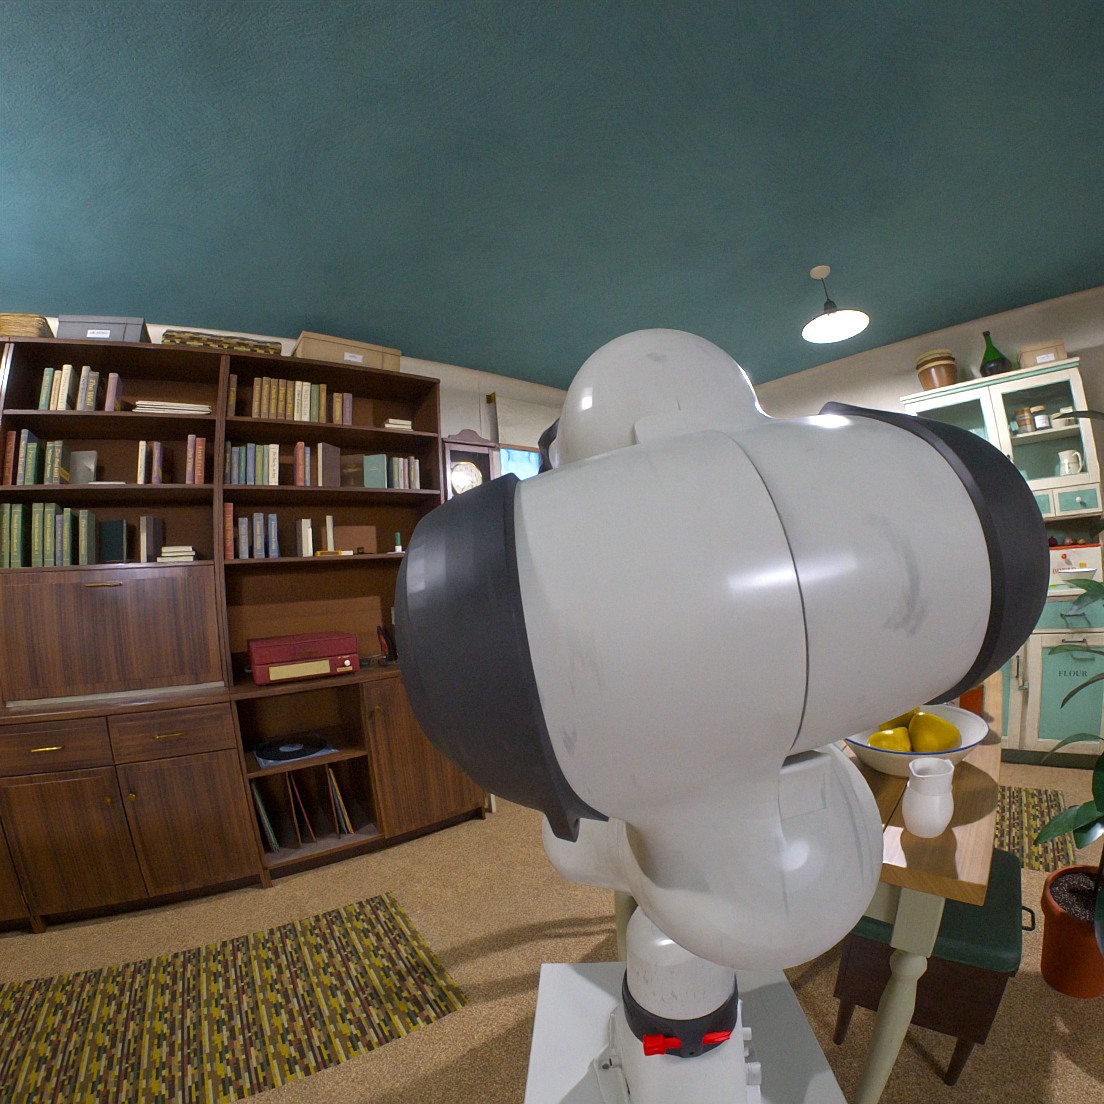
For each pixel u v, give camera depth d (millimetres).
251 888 1355
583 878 336
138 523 1562
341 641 1703
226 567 1727
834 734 110
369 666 1896
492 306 1975
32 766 946
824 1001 768
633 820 133
